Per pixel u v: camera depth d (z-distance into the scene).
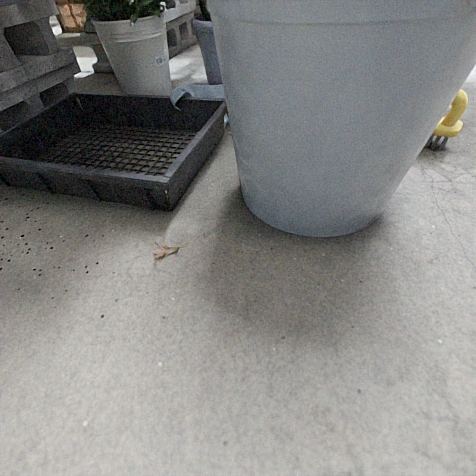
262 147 0.263
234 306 0.270
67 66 0.569
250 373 0.226
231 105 0.271
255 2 0.178
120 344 0.250
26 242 0.351
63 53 0.547
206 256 0.315
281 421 0.202
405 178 0.393
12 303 0.288
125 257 0.322
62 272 0.313
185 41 0.987
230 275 0.296
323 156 0.239
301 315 0.259
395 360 0.226
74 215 0.382
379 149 0.231
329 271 0.291
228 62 0.235
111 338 0.255
